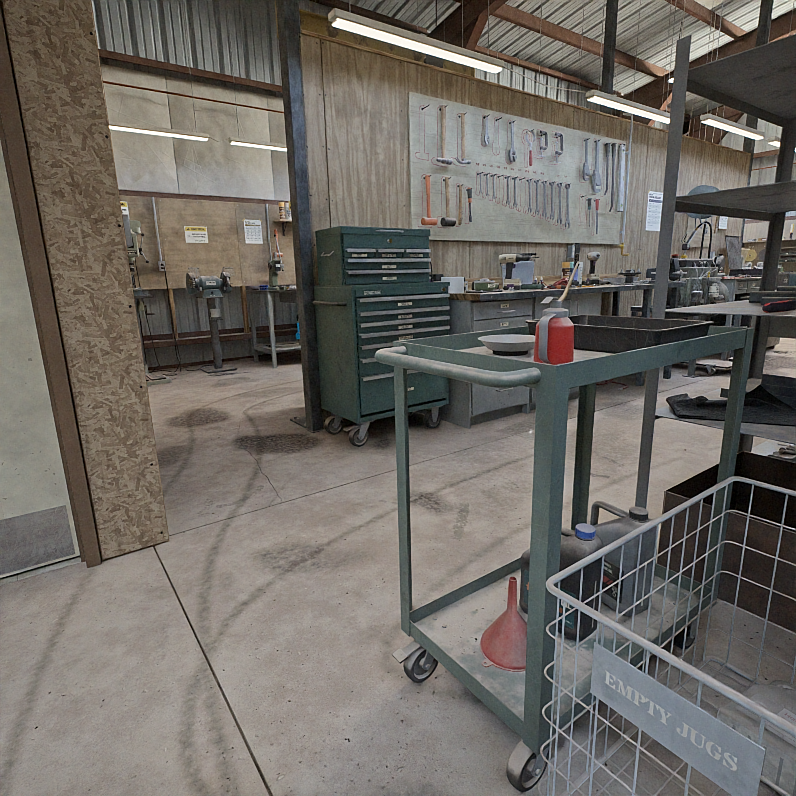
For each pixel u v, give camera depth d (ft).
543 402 2.647
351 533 6.747
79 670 4.479
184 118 18.593
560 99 30.083
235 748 3.692
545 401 2.635
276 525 7.022
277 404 13.812
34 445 5.829
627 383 15.227
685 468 8.638
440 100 11.505
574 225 15.028
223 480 8.655
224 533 6.838
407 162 11.358
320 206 10.333
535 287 12.214
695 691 4.082
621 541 3.100
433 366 2.901
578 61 28.568
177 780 3.467
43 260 5.318
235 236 19.871
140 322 17.551
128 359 5.984
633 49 28.001
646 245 17.579
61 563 6.209
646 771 3.442
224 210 19.463
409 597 4.237
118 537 6.264
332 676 4.335
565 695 3.536
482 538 6.530
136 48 17.543
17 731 3.882
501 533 6.643
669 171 4.646
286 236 21.071
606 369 2.839
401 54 11.746
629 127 15.859
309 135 9.943
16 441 5.723
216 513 7.433
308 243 10.321
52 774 3.533
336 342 10.001
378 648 4.647
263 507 7.588
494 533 6.648
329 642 4.741
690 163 18.322
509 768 3.264
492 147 12.646
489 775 3.444
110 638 4.872
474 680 3.547
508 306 11.118
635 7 24.258
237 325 21.198
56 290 5.460
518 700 3.505
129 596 5.518
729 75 4.545
